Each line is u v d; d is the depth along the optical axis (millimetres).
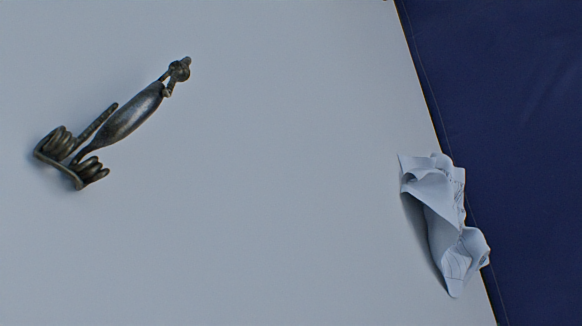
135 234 106
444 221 310
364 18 405
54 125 98
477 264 350
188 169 130
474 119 510
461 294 360
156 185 117
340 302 182
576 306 420
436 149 489
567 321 420
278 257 155
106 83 115
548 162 453
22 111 93
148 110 96
